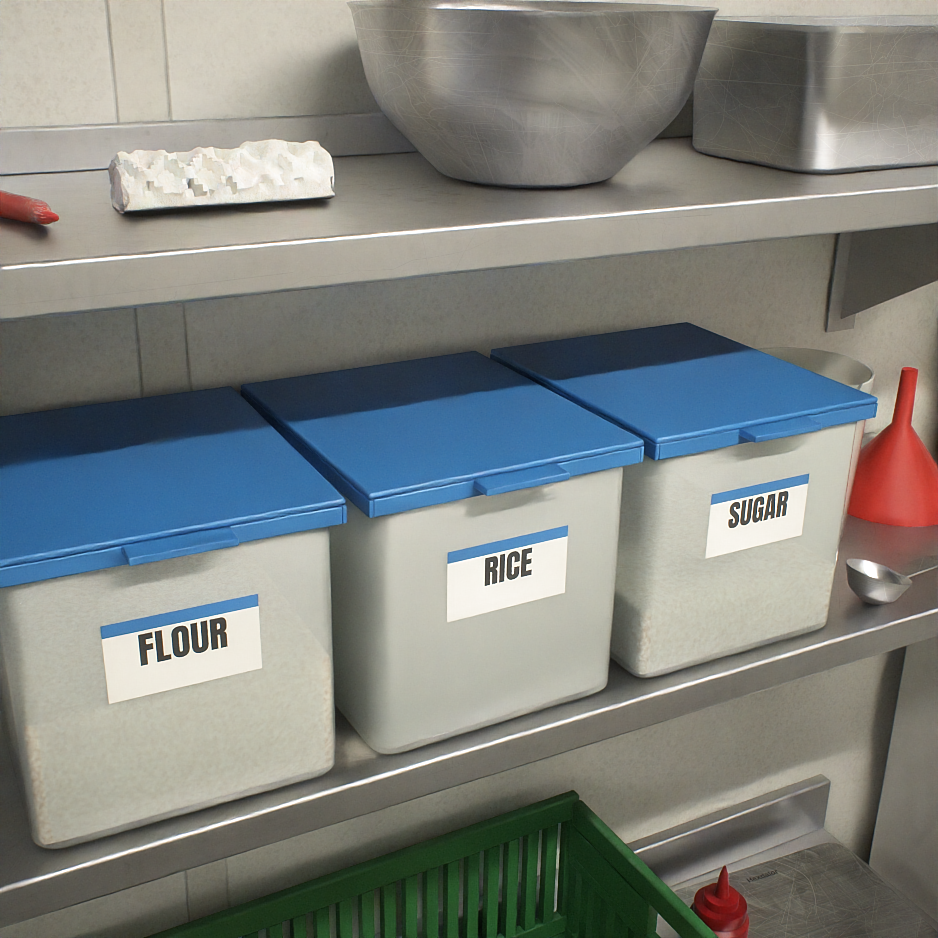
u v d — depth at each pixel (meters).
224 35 0.858
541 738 0.841
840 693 1.445
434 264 0.677
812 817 1.467
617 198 0.762
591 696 0.875
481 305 1.031
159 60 0.843
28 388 0.878
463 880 1.196
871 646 0.979
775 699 1.393
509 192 0.777
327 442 0.794
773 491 0.884
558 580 0.818
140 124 0.837
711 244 0.763
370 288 0.978
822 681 1.422
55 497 0.705
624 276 1.090
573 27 0.690
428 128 0.756
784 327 1.202
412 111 0.751
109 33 0.822
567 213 0.713
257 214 0.695
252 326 0.942
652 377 0.932
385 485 0.729
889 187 0.820
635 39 0.706
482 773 0.826
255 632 0.719
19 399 0.878
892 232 1.147
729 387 0.912
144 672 0.695
